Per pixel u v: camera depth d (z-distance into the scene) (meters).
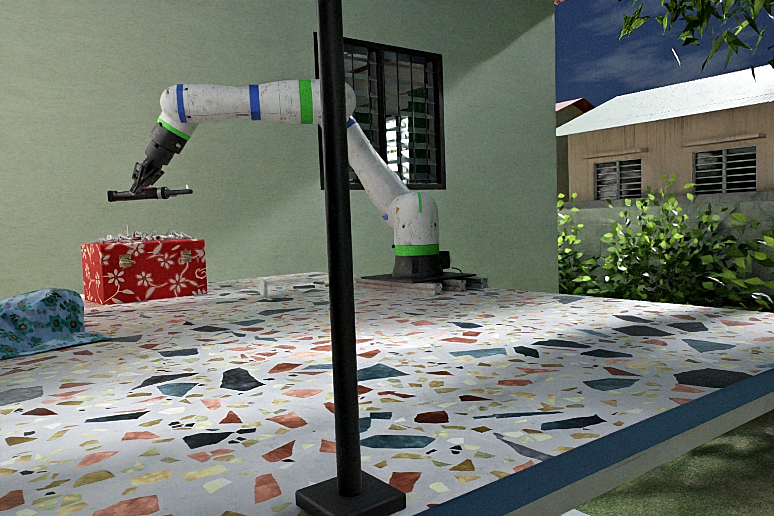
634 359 0.871
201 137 3.149
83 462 0.567
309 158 3.533
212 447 0.589
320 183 3.583
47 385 0.855
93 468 0.551
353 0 3.682
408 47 3.947
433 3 4.062
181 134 1.830
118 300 1.742
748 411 0.787
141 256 1.779
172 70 3.052
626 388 0.732
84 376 0.898
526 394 0.721
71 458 0.578
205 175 3.167
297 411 0.689
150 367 0.937
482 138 4.381
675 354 0.893
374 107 3.887
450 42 4.165
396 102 6.197
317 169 3.568
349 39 3.674
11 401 0.783
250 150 3.312
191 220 3.130
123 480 0.522
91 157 2.843
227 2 3.212
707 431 0.723
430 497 0.466
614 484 0.611
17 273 2.682
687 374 0.785
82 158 2.821
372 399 0.724
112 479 0.525
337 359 0.440
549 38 4.789
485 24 4.361
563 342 1.001
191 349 1.060
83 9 2.808
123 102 2.919
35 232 2.718
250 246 3.329
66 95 2.775
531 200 4.726
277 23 3.387
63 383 0.862
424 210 1.792
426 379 0.803
